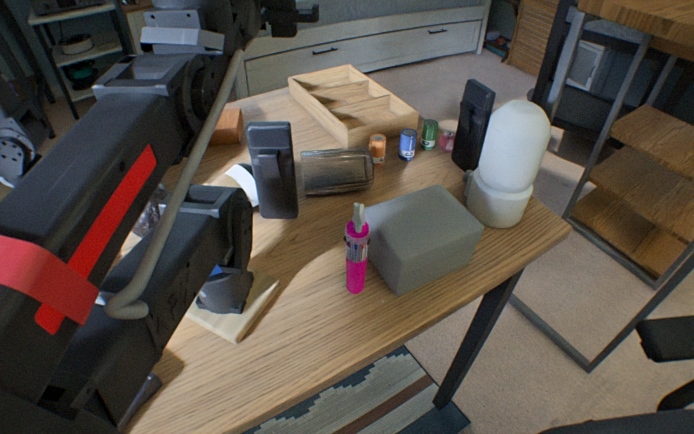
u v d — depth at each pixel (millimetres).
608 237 1510
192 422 353
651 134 1331
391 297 468
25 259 143
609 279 1429
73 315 168
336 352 415
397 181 624
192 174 246
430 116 2275
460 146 625
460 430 1036
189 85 257
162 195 461
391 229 450
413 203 483
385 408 1084
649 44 1097
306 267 497
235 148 683
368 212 469
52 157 192
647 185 1460
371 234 468
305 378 393
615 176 1494
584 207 1637
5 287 137
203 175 627
